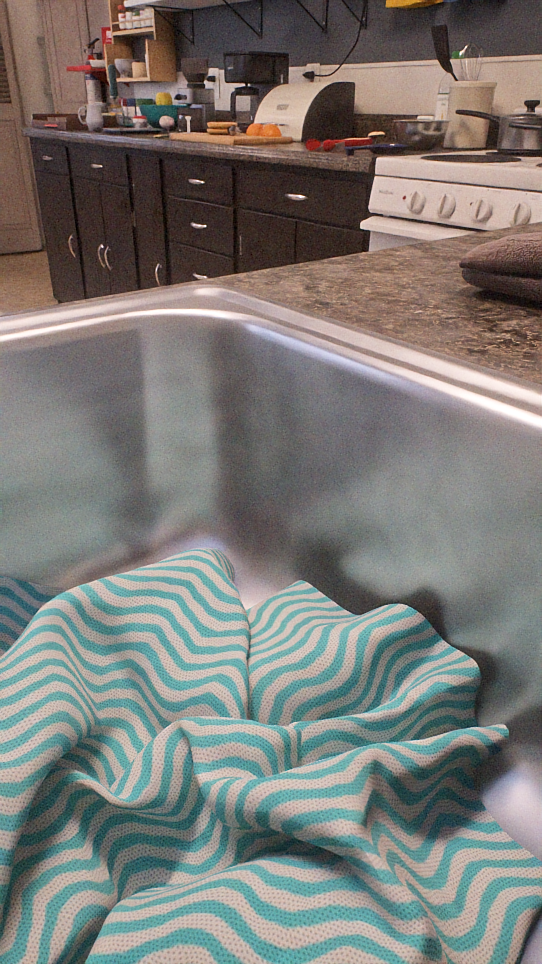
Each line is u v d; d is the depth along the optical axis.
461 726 0.351
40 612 0.353
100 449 0.452
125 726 0.359
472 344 0.394
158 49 3.120
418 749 0.299
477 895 0.281
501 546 0.322
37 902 0.263
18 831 0.260
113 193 2.816
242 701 0.331
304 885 0.247
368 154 1.803
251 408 0.450
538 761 0.332
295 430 0.420
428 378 0.337
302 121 2.293
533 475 0.298
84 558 0.469
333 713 0.342
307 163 1.884
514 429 0.300
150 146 2.456
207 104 2.852
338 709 0.342
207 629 0.371
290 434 0.425
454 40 2.110
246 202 2.175
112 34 3.350
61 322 0.417
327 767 0.272
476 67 2.081
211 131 2.317
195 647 0.363
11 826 0.258
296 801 0.257
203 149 2.227
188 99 2.807
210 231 2.373
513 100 2.024
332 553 0.424
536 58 1.935
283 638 0.366
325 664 0.341
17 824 0.260
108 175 2.802
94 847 0.304
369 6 2.306
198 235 2.436
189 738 0.306
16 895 0.264
